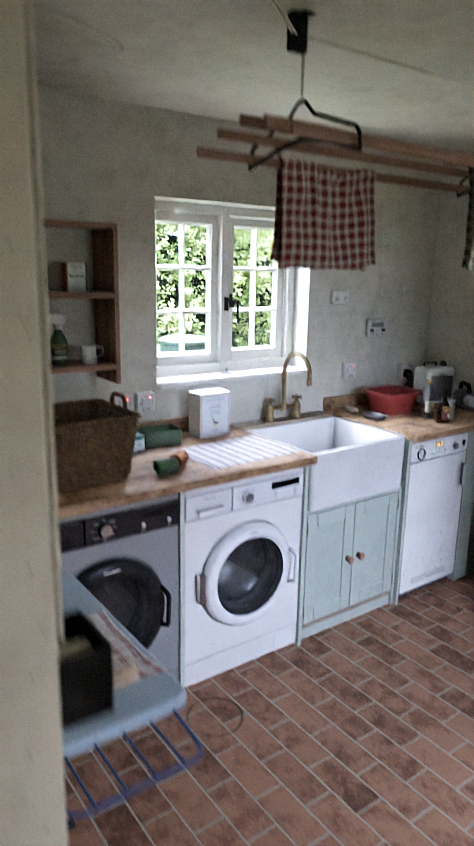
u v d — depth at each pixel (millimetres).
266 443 2853
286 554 2702
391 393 3683
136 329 2810
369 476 2971
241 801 2062
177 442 2817
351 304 3537
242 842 1915
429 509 3297
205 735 2350
